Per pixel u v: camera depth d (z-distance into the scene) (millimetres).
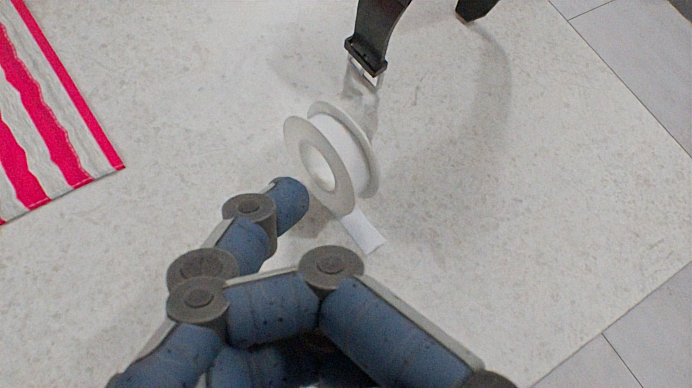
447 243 241
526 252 246
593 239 256
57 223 215
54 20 257
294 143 225
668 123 1510
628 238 260
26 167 220
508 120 279
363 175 209
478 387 103
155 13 269
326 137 197
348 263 134
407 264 233
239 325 122
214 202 230
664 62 1619
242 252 157
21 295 200
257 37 274
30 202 214
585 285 244
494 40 303
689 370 1189
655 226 266
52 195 218
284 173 242
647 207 270
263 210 173
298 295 127
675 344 1211
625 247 257
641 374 1165
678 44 1666
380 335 115
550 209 259
